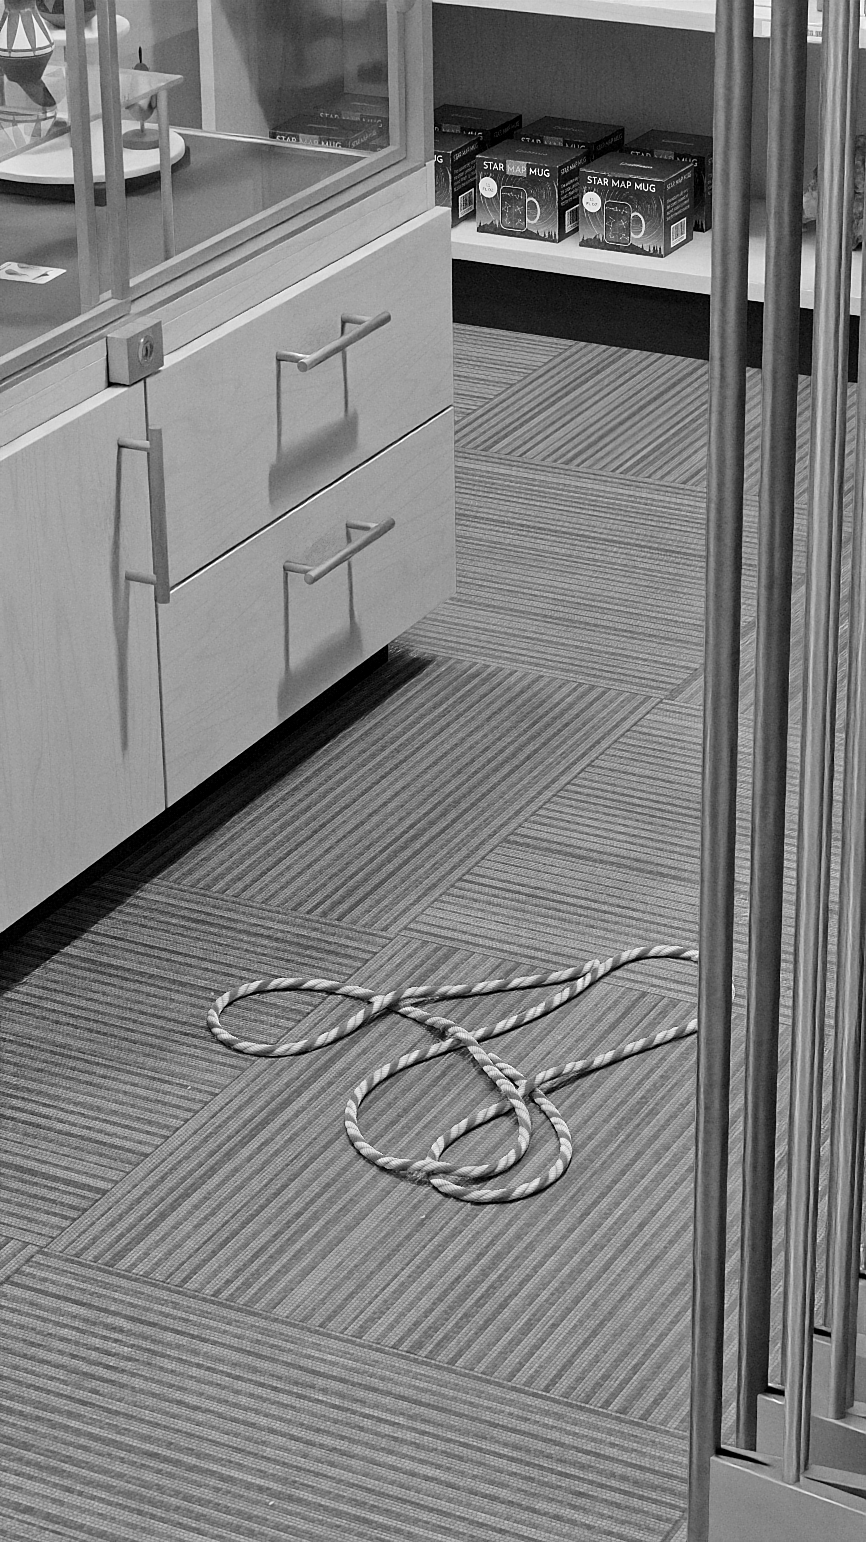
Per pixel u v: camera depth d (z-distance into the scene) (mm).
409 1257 2883
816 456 1119
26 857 3235
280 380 3487
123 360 3230
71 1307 2825
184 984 3301
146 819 3414
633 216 4852
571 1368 2740
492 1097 3109
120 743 3345
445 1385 2722
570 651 3982
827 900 1191
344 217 3583
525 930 3387
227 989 3291
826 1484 1282
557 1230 2916
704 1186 1248
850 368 4774
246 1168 3009
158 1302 2830
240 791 3670
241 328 3401
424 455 3793
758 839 1236
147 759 3395
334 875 3496
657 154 4945
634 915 3411
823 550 1130
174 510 3354
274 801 3648
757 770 1225
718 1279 1265
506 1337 2779
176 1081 3142
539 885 3470
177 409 3324
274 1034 3214
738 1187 2970
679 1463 2629
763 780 1225
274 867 3514
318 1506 2589
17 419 3126
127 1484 2616
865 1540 1268
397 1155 3024
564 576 4180
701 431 4618
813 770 1162
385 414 3696
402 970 3319
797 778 3678
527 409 4703
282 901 3448
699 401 4722
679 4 4677
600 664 3948
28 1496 2604
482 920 3406
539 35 5169
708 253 4872
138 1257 2889
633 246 4869
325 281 3530
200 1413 2694
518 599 4120
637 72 5119
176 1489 2610
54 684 3223
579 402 4725
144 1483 2617
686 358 4880
